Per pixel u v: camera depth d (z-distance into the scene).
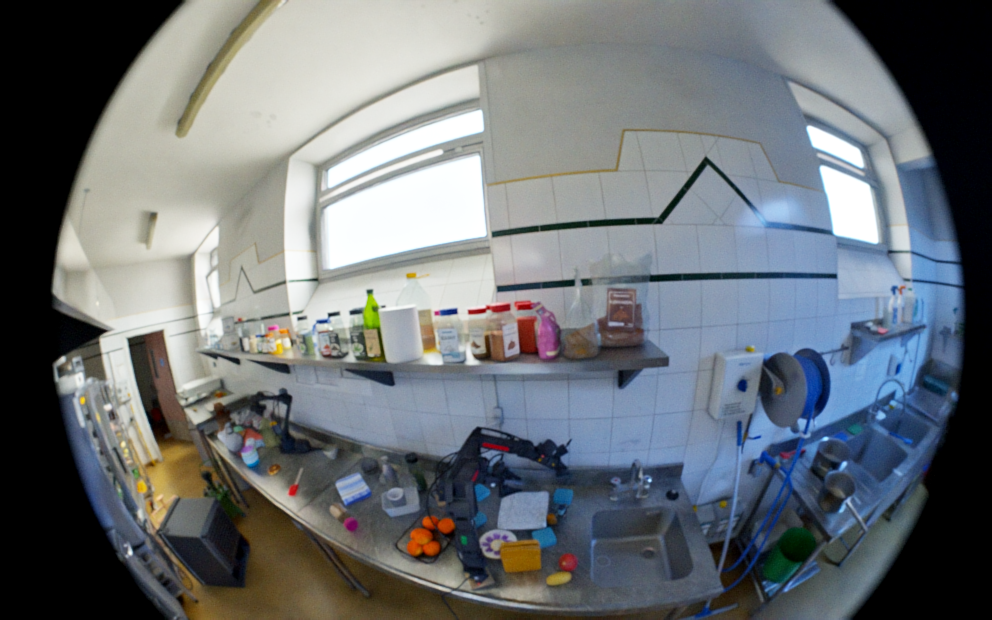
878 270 0.587
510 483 1.228
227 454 1.143
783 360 0.714
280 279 1.490
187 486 1.184
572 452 1.167
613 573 0.756
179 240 1.572
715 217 0.855
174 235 1.394
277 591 0.706
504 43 0.841
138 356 1.813
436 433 1.330
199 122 0.501
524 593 0.591
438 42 0.780
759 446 0.920
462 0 0.534
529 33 0.772
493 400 1.214
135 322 1.208
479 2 0.557
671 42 0.676
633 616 0.779
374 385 1.381
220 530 0.731
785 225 0.750
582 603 0.517
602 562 0.833
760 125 0.682
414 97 1.157
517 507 1.032
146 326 1.434
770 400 0.780
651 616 0.735
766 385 0.811
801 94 0.526
